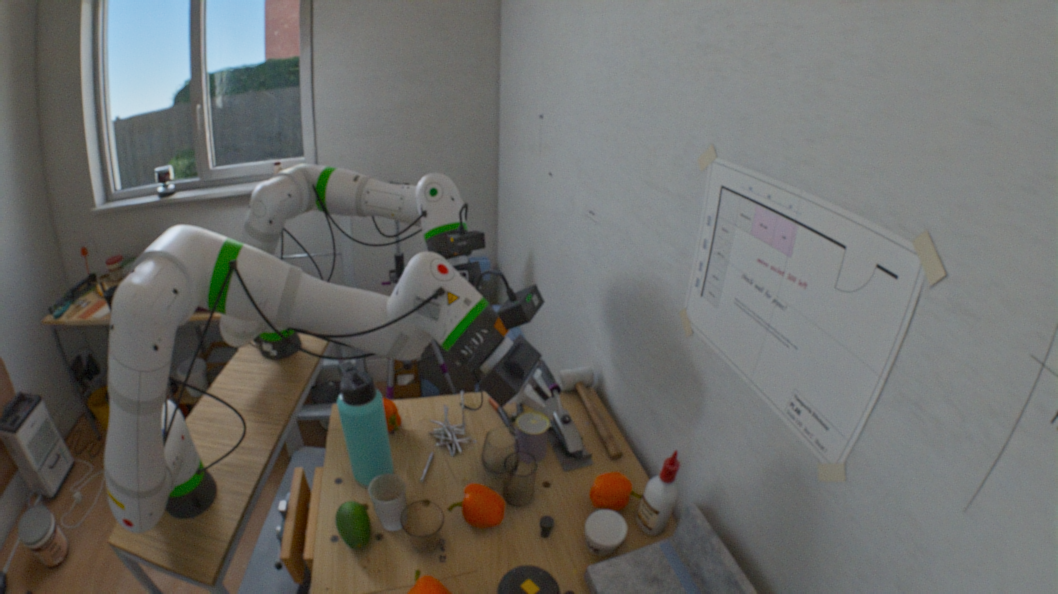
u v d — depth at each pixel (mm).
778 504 493
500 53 2059
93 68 1645
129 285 429
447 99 2094
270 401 1138
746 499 567
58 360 1724
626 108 924
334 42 1879
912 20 251
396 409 992
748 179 571
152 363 462
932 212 275
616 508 761
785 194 499
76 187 1744
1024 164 152
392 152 2132
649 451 892
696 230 716
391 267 2344
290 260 2210
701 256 705
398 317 670
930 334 280
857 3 319
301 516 782
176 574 599
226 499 797
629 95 903
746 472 575
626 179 959
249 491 833
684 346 767
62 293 1834
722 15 566
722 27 573
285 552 656
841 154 395
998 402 181
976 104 198
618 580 599
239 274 621
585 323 1252
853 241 389
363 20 1870
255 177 2141
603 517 712
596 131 1091
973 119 206
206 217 2023
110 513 1327
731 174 609
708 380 692
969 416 216
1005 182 179
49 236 1715
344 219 1878
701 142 677
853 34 338
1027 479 122
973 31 178
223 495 805
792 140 474
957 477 215
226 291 619
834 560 364
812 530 416
